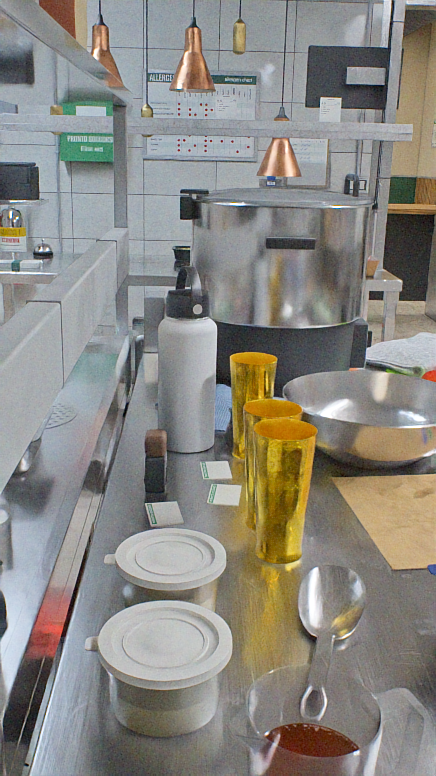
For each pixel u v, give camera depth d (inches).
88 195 169.15
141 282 110.39
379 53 114.88
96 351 124.77
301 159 167.22
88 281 43.41
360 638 29.45
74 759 23.25
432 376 58.59
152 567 29.70
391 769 23.17
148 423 52.25
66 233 171.43
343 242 56.40
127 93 62.22
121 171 67.68
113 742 23.96
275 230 54.82
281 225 54.69
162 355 46.11
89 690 26.24
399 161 388.48
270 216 54.60
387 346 69.43
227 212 55.82
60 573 33.25
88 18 158.75
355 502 40.94
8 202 118.92
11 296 131.90
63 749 23.63
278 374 58.53
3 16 22.96
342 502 41.02
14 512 41.60
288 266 55.51
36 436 45.44
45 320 31.12
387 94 114.03
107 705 25.56
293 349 57.95
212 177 168.58
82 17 58.45
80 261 47.36
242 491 42.06
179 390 46.00
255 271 55.97
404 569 34.48
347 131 105.75
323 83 115.94
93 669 27.31
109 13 158.56
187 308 44.96
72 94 54.15
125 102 61.58
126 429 51.02
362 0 158.77
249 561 34.83
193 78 110.78
